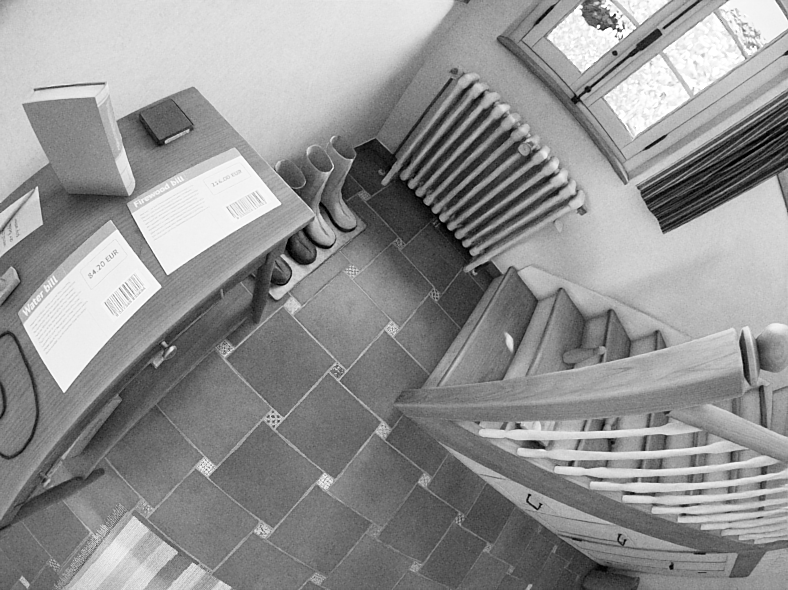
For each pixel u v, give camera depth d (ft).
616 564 4.021
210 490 2.598
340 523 3.099
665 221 2.740
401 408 3.867
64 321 0.809
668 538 1.980
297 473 3.137
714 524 1.364
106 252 0.992
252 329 3.505
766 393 2.426
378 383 4.022
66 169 0.794
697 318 3.284
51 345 0.746
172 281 1.126
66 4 0.347
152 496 2.227
